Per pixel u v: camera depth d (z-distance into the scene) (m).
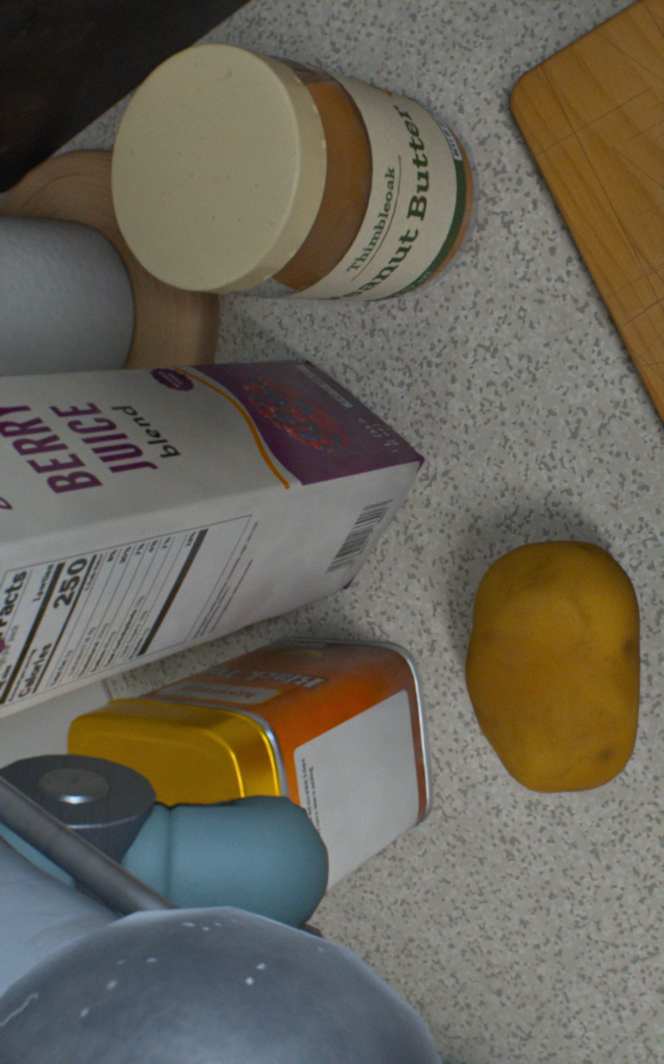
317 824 0.374
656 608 0.403
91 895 0.102
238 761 0.339
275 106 0.311
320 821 0.376
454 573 0.433
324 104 0.378
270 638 0.471
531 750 0.369
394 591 0.445
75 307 0.430
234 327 0.463
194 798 0.347
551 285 0.407
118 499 0.291
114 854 0.103
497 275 0.415
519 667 0.367
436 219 0.384
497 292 0.415
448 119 0.416
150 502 0.299
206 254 0.325
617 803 0.417
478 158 0.413
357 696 0.404
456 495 0.430
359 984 0.051
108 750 0.360
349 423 0.416
